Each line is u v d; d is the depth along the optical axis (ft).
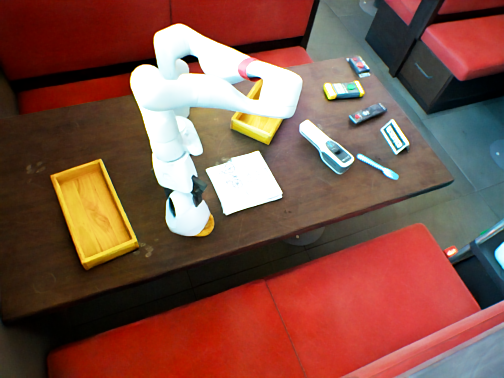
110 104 4.432
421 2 7.806
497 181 7.741
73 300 3.209
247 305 4.271
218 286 5.889
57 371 3.708
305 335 4.165
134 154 4.085
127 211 3.709
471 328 2.877
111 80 5.934
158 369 3.814
